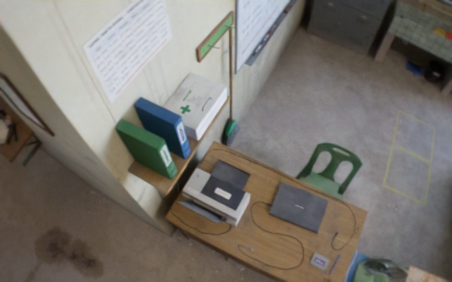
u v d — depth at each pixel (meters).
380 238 2.428
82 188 2.668
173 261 2.350
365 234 2.455
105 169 1.236
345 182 2.162
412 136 2.993
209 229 1.764
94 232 2.450
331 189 2.223
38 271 2.216
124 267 2.303
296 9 3.248
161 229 2.223
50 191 2.637
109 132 1.101
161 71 1.272
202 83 1.477
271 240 1.730
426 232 2.428
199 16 1.356
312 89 3.304
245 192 1.736
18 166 2.769
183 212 1.818
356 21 3.261
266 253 1.689
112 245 2.398
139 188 1.536
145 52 1.097
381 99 3.254
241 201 1.714
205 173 1.804
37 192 2.624
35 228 2.428
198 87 1.464
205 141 2.245
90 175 1.838
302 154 2.877
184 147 1.297
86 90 0.885
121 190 1.529
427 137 2.988
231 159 2.009
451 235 2.393
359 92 3.299
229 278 2.285
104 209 2.568
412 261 2.294
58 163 2.801
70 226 2.465
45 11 0.604
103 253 2.356
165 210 2.043
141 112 1.182
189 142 1.418
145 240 2.436
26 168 2.760
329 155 2.871
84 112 0.919
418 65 3.604
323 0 3.265
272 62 3.232
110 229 2.473
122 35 0.929
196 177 1.790
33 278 2.178
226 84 2.144
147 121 1.228
